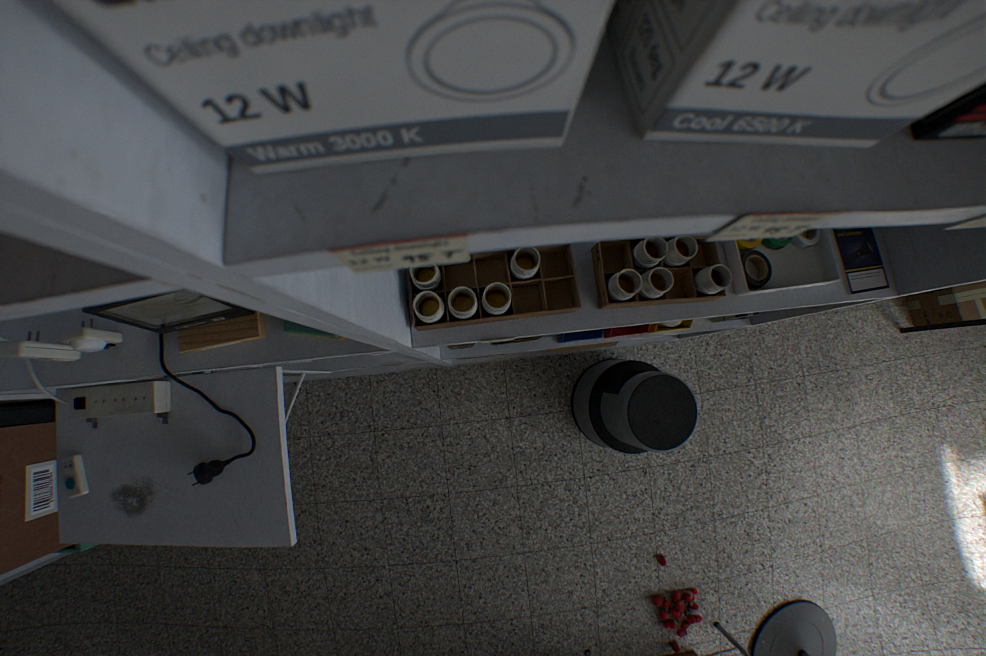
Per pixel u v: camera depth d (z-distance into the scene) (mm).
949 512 1386
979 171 125
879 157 125
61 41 62
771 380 1469
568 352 1385
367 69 81
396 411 1453
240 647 1321
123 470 506
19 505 769
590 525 1397
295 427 1444
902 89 92
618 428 1110
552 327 499
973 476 1407
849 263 510
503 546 1388
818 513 1393
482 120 106
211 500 503
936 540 1370
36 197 61
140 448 511
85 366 490
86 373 489
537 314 480
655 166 123
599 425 1234
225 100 84
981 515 1384
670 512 1402
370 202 121
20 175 55
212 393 523
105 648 1308
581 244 514
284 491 506
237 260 119
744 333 1494
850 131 114
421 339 497
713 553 1378
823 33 73
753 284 485
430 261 139
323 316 223
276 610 1346
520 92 95
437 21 71
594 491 1414
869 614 1331
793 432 1440
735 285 498
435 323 497
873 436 1434
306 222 120
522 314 466
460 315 452
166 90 76
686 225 128
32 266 119
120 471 506
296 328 470
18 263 119
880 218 129
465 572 1374
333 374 1252
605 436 1231
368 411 1453
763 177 123
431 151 120
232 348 495
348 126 102
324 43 72
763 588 1355
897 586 1345
